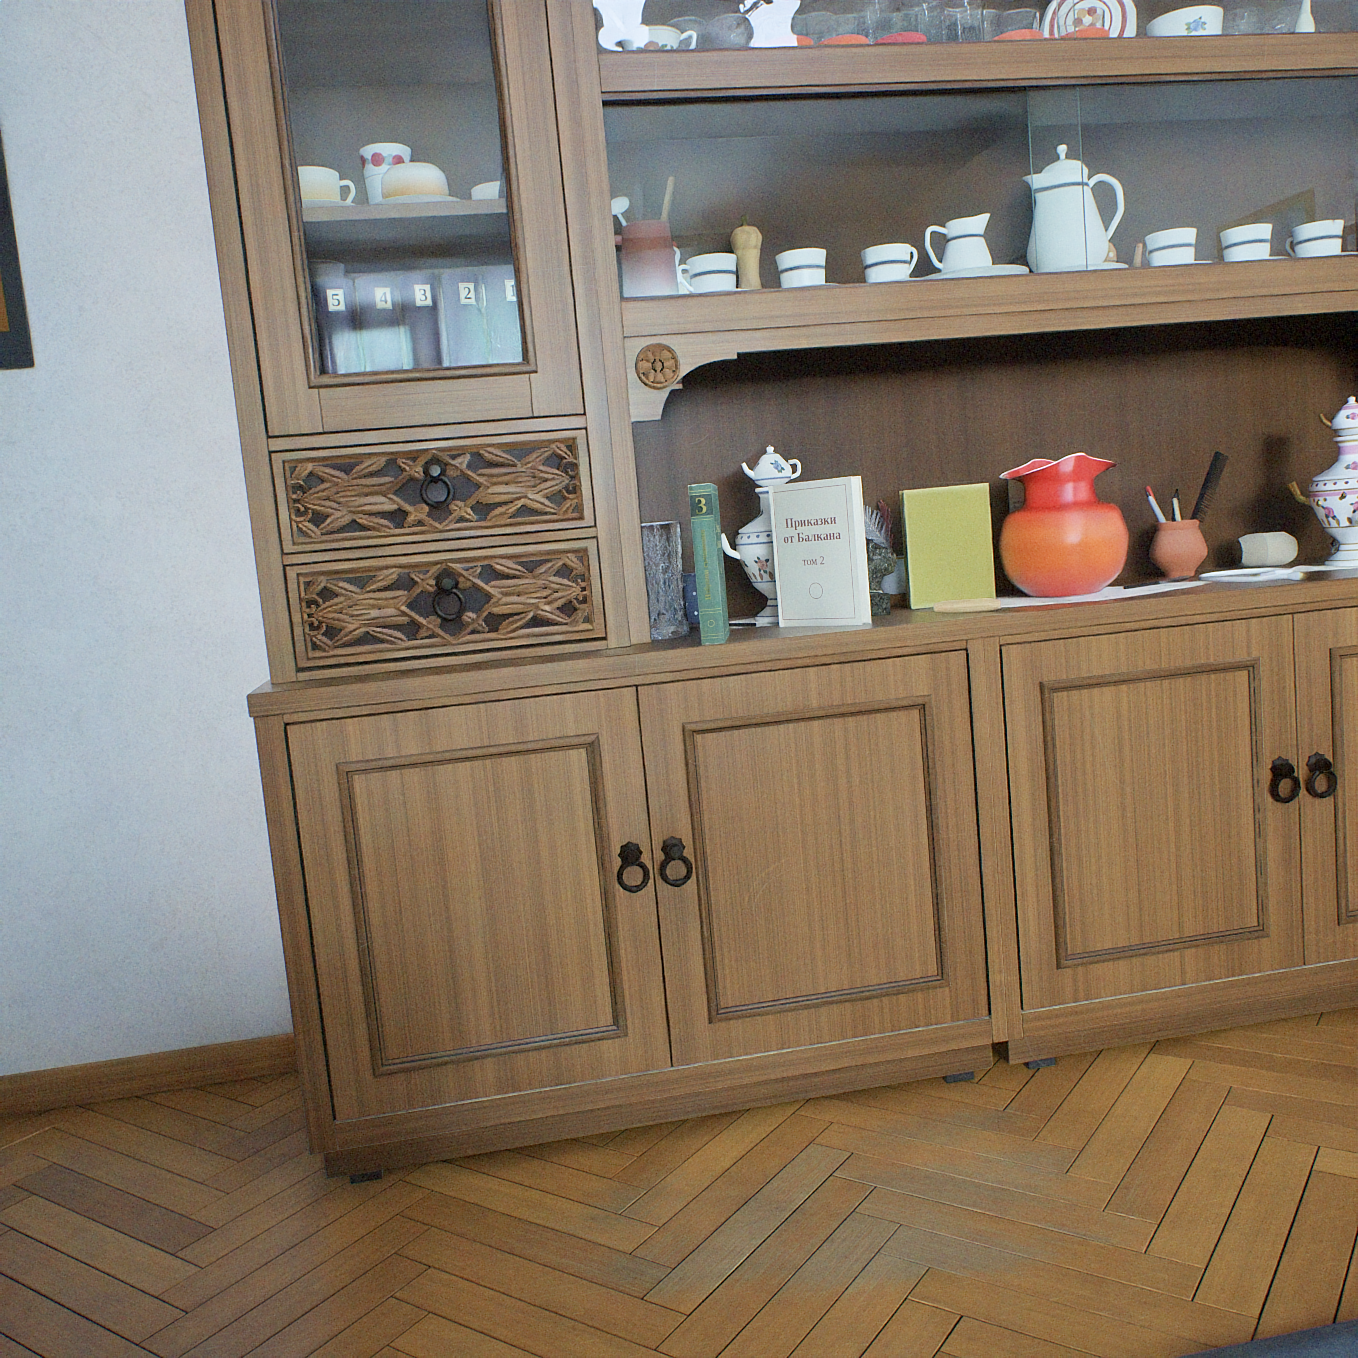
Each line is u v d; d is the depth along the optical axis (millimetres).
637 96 1621
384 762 1518
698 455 1981
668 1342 1229
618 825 1582
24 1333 1340
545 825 1566
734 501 1998
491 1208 1508
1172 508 2056
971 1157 1525
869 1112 1663
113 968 1918
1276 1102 1592
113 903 1909
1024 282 1729
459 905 1557
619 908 1593
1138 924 1721
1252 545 2040
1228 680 1709
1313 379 2150
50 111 1789
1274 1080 1650
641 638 1685
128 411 1845
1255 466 2147
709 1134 1642
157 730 1895
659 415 1664
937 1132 1593
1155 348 2095
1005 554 1817
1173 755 1705
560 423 1610
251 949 1951
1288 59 1763
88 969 1912
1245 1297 1218
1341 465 1914
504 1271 1374
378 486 1576
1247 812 1733
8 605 1842
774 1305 1271
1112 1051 1779
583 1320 1275
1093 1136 1548
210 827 1922
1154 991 1738
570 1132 1639
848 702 1619
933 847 1654
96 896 1903
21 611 1846
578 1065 1604
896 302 1700
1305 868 1757
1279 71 1769
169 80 1811
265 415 1545
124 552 1863
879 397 2022
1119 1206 1392
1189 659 1696
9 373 1813
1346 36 1775
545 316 1594
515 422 1600
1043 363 2064
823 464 2017
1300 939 1767
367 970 1539
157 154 1818
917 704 1630
